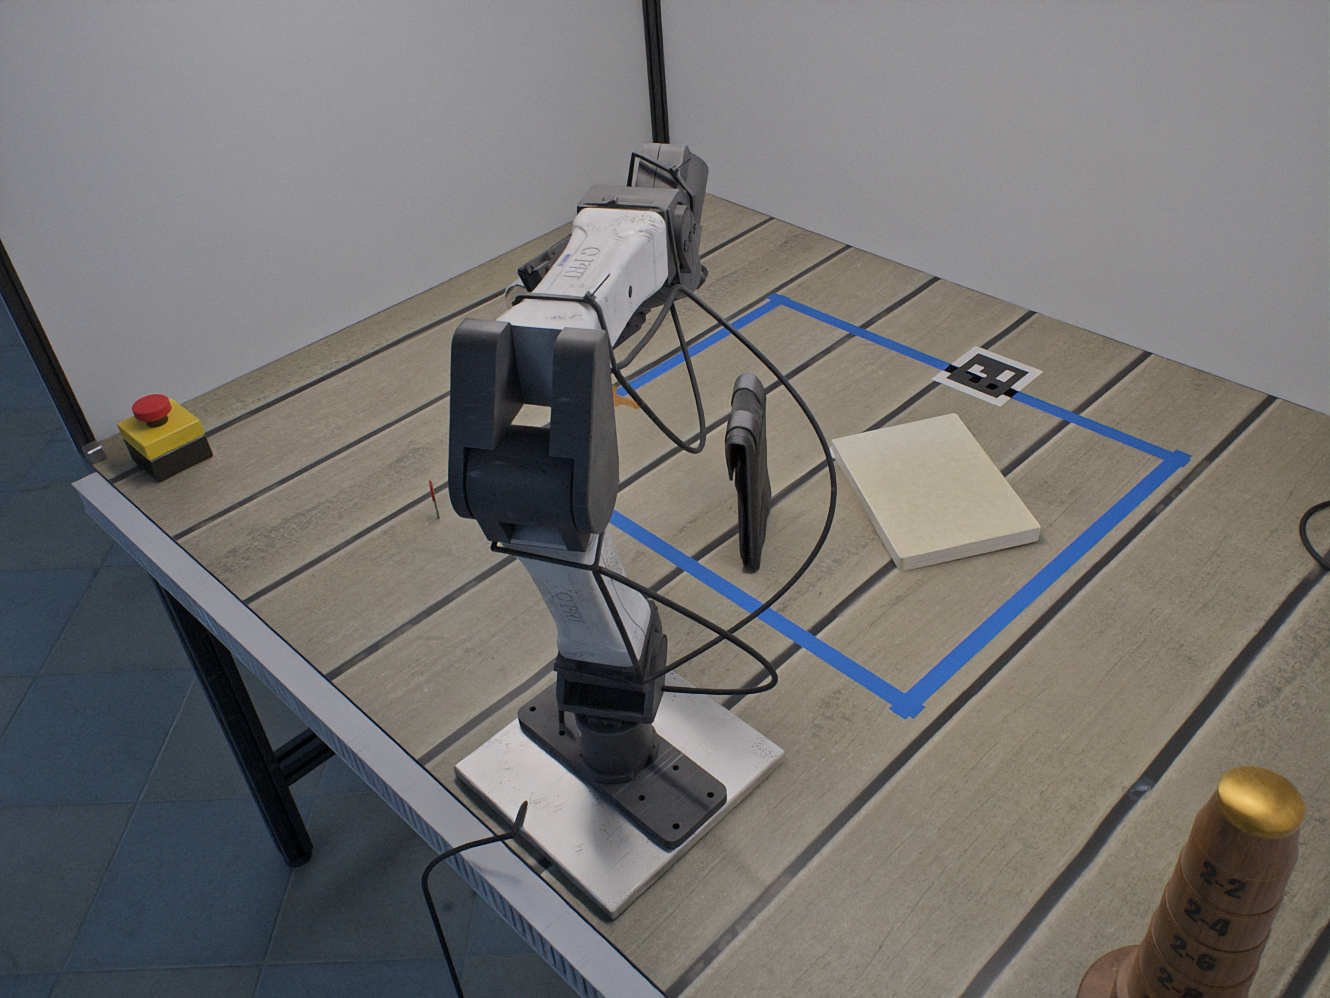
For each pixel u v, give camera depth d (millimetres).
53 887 1944
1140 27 1283
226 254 1461
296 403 1489
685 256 883
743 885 925
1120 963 837
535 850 961
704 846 954
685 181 945
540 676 1106
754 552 1179
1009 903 902
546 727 1027
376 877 1918
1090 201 1423
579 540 725
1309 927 876
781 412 1416
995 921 891
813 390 1448
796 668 1095
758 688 880
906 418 1391
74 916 1900
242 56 1376
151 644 2362
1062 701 1049
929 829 955
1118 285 1452
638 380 1487
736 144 1797
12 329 3368
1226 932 683
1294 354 1339
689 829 939
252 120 1415
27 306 1302
